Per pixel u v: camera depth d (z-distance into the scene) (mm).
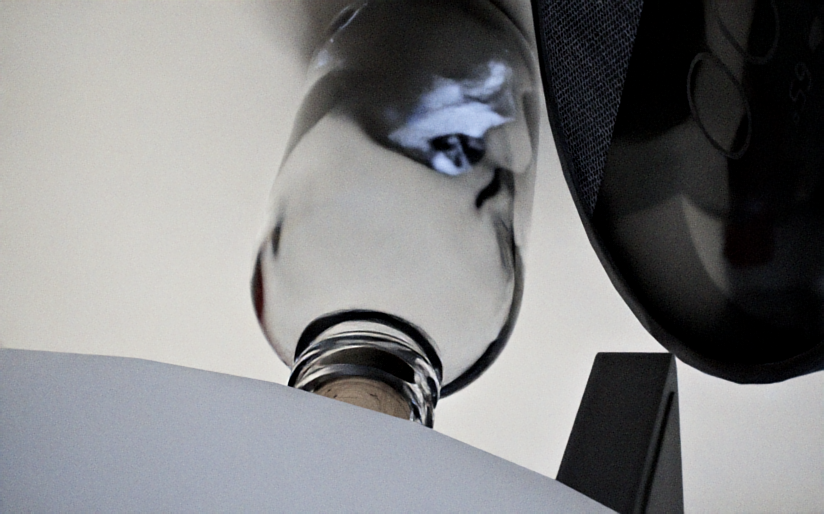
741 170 229
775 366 225
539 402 356
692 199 242
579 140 274
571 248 334
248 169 332
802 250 217
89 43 320
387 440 66
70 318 356
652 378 93
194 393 66
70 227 343
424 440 67
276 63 318
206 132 328
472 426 361
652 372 93
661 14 246
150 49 319
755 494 364
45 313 356
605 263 268
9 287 353
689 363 246
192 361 359
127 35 318
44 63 323
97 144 332
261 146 329
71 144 333
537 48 284
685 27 240
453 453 67
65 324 357
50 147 333
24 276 351
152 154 332
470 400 357
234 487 60
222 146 329
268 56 318
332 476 62
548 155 323
